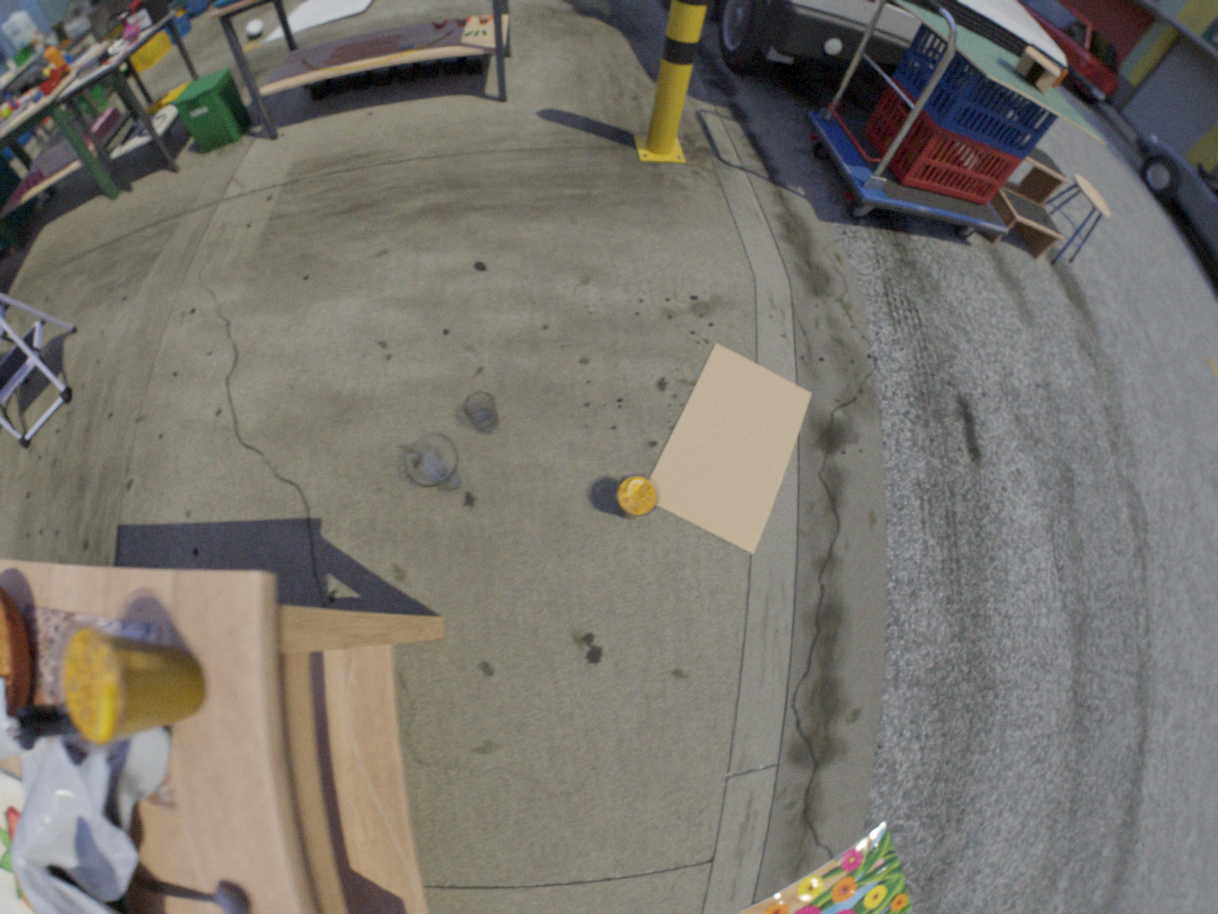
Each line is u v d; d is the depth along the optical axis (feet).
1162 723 3.255
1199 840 2.381
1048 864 2.681
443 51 4.781
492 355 4.120
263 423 3.697
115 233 4.415
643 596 3.536
